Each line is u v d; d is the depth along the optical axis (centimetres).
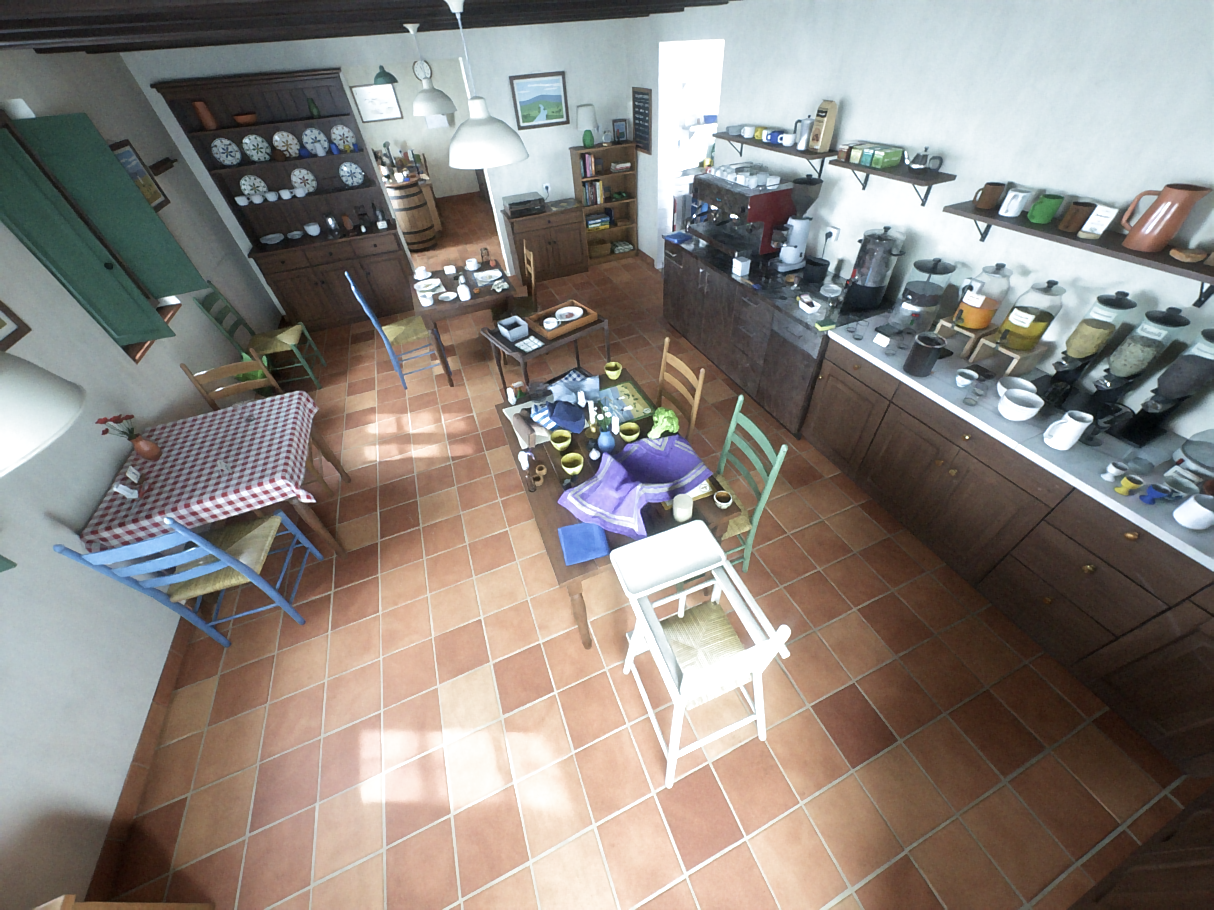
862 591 229.7
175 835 172.5
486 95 449.9
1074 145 179.9
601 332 447.2
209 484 209.2
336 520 285.6
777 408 315.2
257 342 376.5
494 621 229.1
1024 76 187.6
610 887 155.1
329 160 432.5
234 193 420.6
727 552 219.8
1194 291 162.5
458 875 159.7
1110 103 167.6
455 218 778.3
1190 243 160.0
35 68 255.8
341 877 160.9
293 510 293.7
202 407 305.4
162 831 173.6
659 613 227.2
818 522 263.1
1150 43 154.9
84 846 158.7
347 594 245.6
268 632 231.8
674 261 388.0
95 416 220.5
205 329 340.3
